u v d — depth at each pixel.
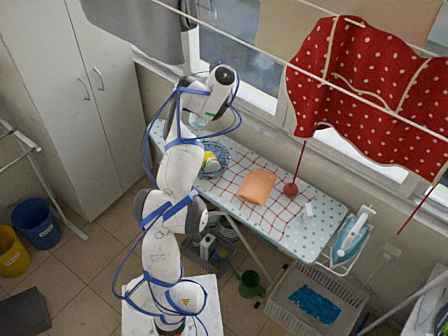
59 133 2.033
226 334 2.324
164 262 1.116
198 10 1.339
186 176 1.108
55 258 2.581
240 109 1.965
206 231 2.722
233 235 2.581
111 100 2.219
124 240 2.668
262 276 2.540
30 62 1.691
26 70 1.695
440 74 0.775
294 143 1.866
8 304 2.249
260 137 2.017
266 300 2.448
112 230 2.710
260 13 1.179
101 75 2.004
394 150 0.947
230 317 2.383
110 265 2.561
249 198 1.799
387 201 1.685
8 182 2.432
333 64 0.889
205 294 1.343
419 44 0.945
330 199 1.846
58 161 2.182
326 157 1.820
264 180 1.870
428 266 1.847
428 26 0.907
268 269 2.569
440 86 0.795
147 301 1.239
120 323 2.348
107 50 2.005
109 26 1.338
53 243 2.604
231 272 2.551
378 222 1.869
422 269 1.887
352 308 2.427
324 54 0.874
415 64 0.782
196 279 1.698
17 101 1.948
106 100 2.187
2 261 2.303
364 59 0.840
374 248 2.014
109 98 2.198
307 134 1.006
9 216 2.584
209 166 1.820
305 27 1.114
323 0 1.031
